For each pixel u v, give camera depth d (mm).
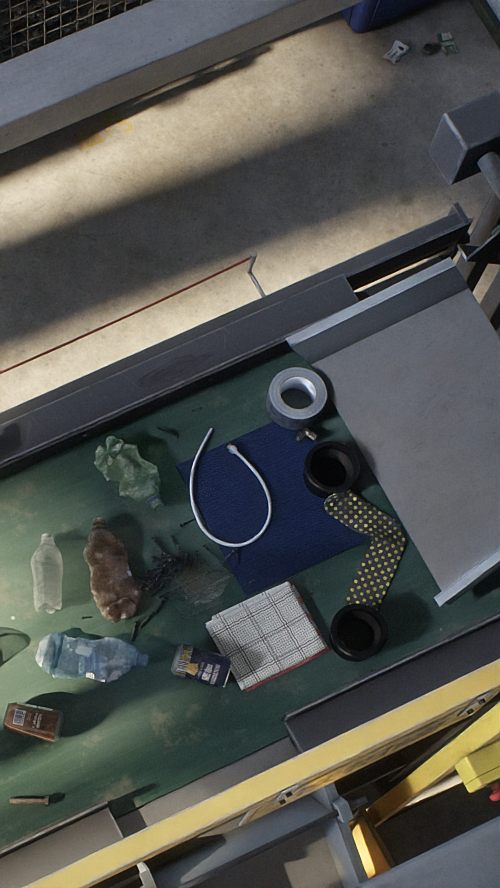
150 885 2801
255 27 1319
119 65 1298
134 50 1301
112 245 4186
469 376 2979
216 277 4159
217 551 3056
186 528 3069
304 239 4188
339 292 3170
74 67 1297
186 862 2888
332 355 3103
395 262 3242
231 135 4274
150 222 4204
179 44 1303
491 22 4323
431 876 820
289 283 4153
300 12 1329
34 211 4215
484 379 2966
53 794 2929
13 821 2916
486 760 2510
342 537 3058
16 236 4195
